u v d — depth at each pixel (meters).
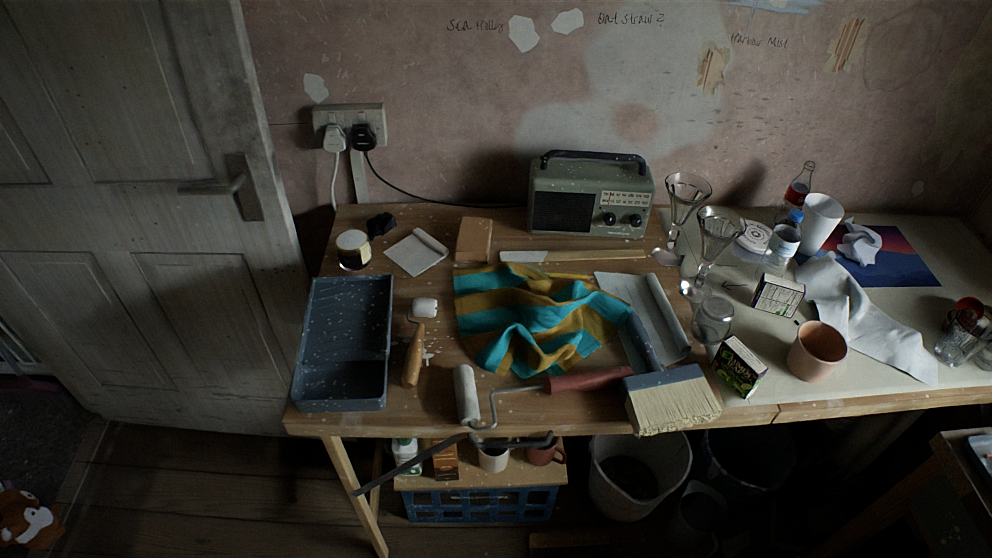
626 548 1.451
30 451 1.555
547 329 0.950
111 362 1.411
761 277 0.999
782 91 1.073
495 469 1.288
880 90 1.064
